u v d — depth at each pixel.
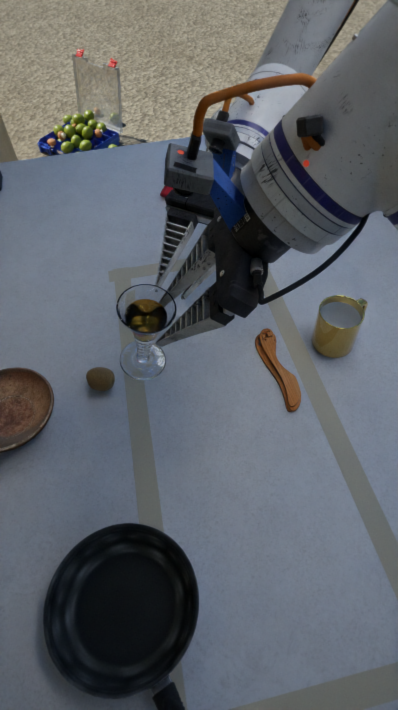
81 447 0.792
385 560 0.672
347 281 1.013
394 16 0.274
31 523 0.717
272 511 0.719
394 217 0.330
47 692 0.590
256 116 0.598
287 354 0.899
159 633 0.622
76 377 0.879
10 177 1.287
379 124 0.291
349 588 0.652
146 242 1.108
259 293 0.375
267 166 0.342
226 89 0.321
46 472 0.767
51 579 0.632
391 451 0.773
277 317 0.956
